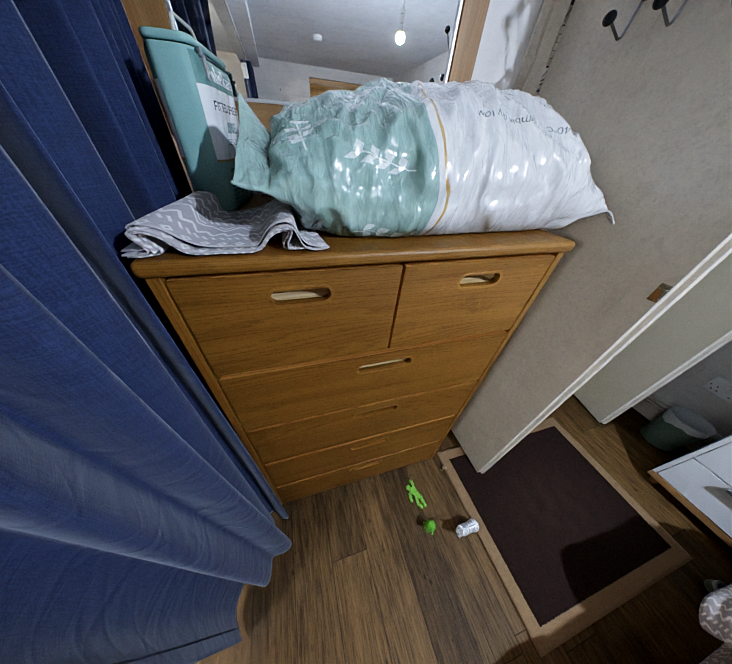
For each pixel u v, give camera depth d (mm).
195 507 443
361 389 625
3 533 222
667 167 497
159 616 435
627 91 538
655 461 1349
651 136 512
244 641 785
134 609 378
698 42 442
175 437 310
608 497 1184
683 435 1300
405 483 1183
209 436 483
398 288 442
